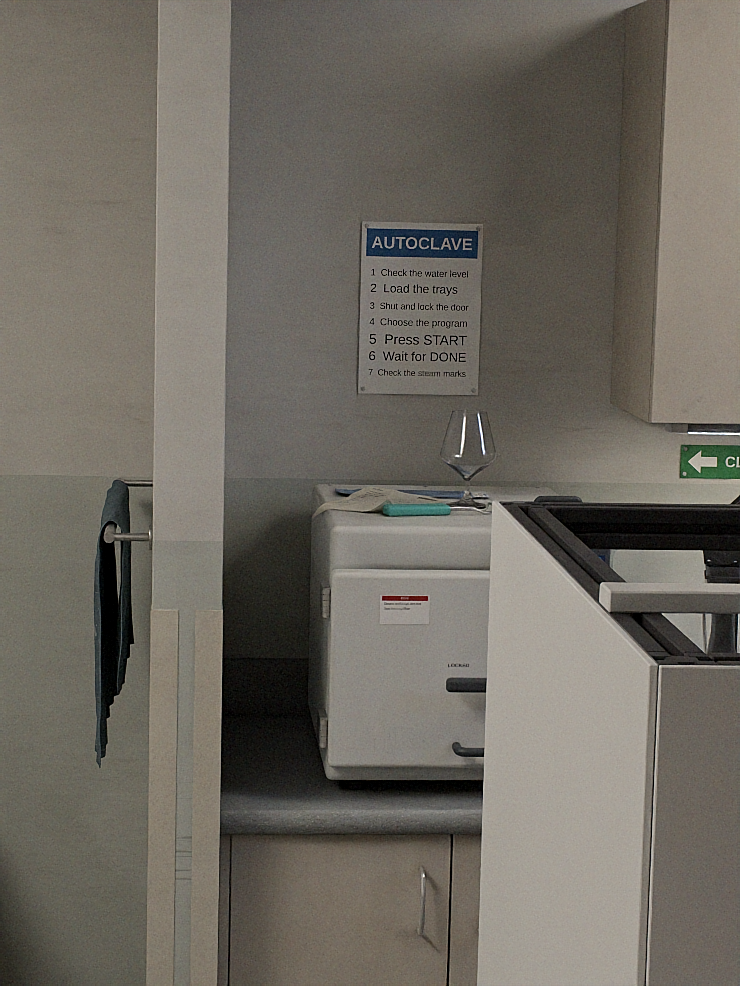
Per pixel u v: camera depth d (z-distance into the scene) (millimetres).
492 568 2102
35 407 3747
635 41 3657
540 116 3755
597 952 1540
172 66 3004
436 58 3726
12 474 3759
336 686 3265
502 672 2026
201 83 3011
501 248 3780
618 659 1478
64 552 3785
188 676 3121
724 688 1378
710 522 2090
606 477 3851
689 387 3500
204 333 3057
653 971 1400
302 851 3278
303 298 3762
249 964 3295
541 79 3747
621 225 3752
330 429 3796
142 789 3854
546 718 1773
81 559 3789
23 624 3796
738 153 3456
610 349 3820
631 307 3660
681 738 1381
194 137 3020
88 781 3843
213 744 3136
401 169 3746
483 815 2143
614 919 1480
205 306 3052
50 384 3744
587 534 2082
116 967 3893
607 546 2085
